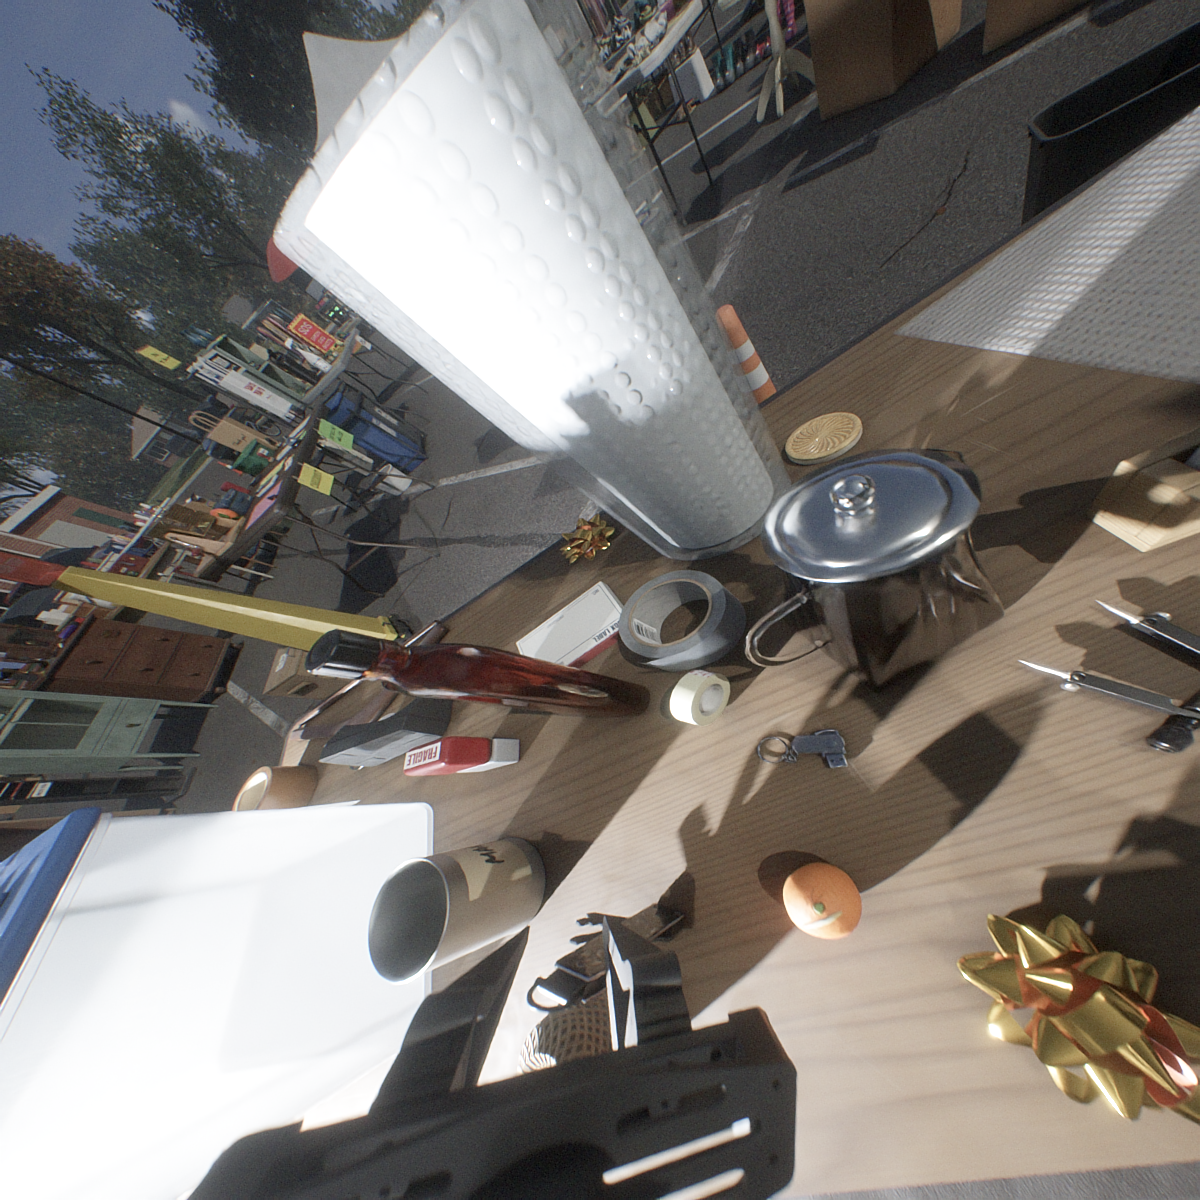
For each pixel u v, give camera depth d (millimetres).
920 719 244
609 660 390
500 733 420
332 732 570
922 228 1605
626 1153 100
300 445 2154
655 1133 103
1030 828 202
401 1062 112
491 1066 279
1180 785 184
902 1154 177
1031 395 299
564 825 334
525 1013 283
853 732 259
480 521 2419
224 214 18448
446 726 463
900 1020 195
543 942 299
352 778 519
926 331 375
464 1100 104
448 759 329
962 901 202
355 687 625
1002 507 274
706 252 2512
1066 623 230
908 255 1576
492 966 156
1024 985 171
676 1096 106
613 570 445
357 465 2753
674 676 345
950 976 193
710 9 4312
